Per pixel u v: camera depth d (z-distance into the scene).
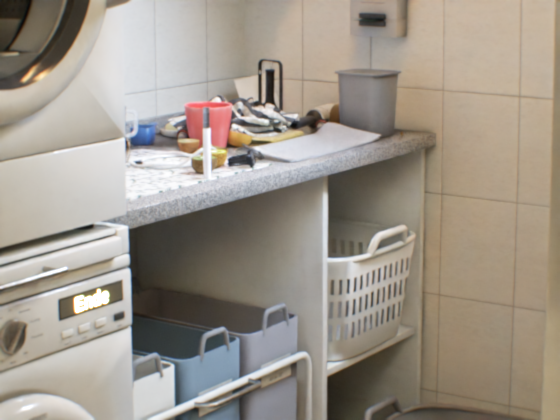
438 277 3.352
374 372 3.470
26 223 2.100
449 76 3.243
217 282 3.153
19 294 2.096
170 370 2.632
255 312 3.059
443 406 3.325
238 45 3.544
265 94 3.261
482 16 3.167
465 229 3.288
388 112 3.190
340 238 3.431
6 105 1.969
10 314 2.083
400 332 3.333
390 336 3.266
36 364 2.148
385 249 3.128
